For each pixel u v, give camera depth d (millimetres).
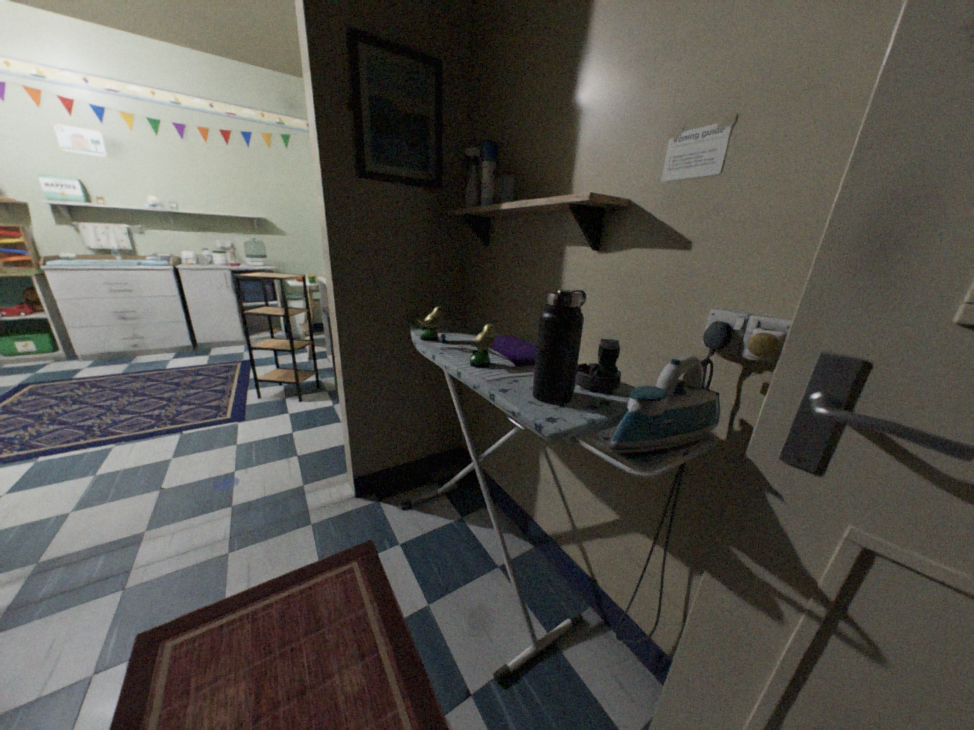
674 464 569
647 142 821
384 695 951
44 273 3146
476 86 1351
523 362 948
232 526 1484
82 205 3164
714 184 717
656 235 836
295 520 1531
